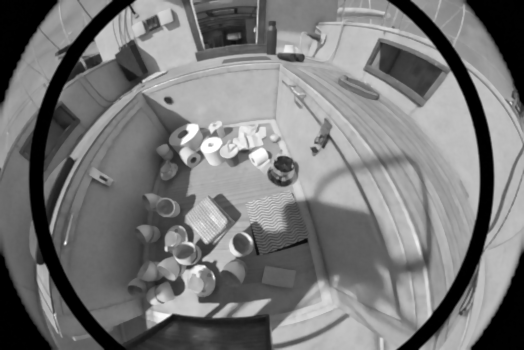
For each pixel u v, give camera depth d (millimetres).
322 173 391
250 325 226
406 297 80
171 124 739
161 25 418
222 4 801
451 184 126
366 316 157
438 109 173
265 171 633
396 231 131
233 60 575
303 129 473
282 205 541
